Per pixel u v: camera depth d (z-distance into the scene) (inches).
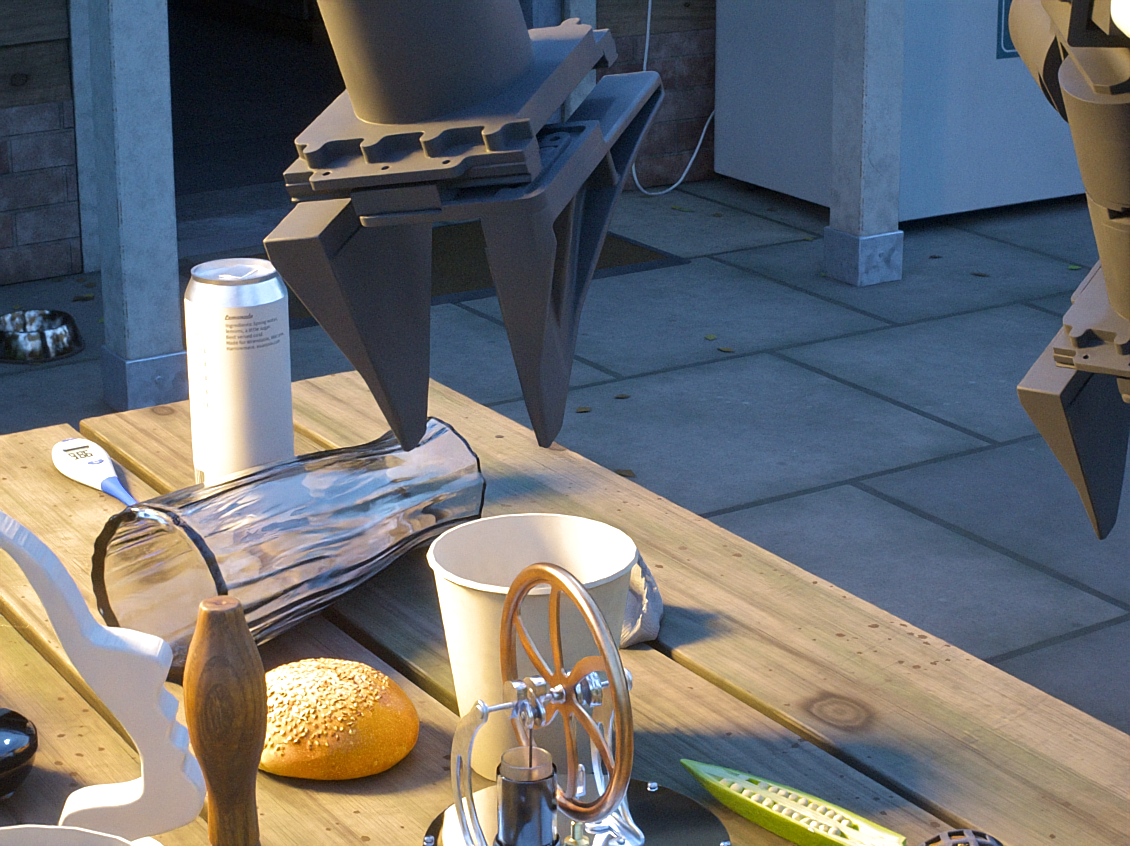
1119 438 36.88
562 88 26.80
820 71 190.15
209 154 221.31
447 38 25.87
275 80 261.34
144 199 141.10
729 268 179.58
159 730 31.63
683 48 204.43
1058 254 184.30
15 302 171.20
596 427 142.91
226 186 208.06
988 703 38.79
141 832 32.14
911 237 189.43
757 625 42.05
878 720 38.22
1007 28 188.58
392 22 25.72
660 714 38.45
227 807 27.65
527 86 26.41
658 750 37.17
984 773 36.31
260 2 297.05
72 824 32.07
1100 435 36.39
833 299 171.10
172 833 34.40
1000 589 117.88
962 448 138.98
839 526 126.66
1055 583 118.56
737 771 35.43
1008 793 35.64
